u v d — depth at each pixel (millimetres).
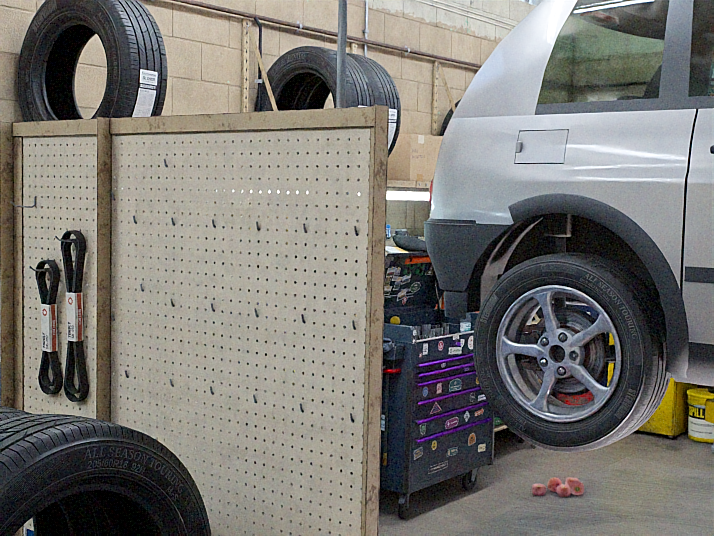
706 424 7809
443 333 6429
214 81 5487
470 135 3428
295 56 5508
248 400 2091
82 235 2383
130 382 2321
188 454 2211
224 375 2131
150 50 4161
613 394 3121
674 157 2962
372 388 1851
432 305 6611
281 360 2028
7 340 2577
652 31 4307
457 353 6036
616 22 4118
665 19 3991
